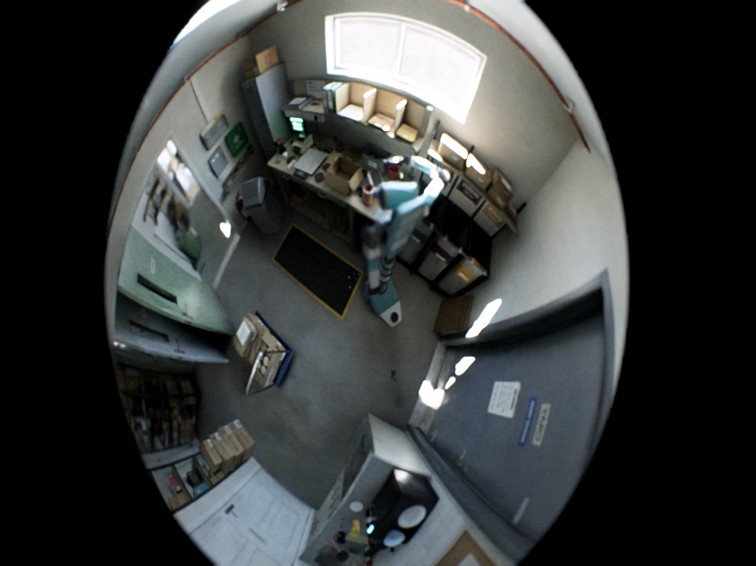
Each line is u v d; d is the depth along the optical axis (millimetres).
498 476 388
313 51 802
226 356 1703
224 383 1580
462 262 1471
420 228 1508
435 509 544
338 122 1470
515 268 924
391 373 1869
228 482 640
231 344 1766
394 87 917
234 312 1898
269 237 2252
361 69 954
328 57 855
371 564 366
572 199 268
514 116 492
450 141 928
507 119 555
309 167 1442
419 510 523
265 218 1937
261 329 1528
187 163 739
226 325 1652
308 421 1634
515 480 253
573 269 288
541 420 308
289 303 2013
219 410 1426
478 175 914
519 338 779
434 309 2110
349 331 1977
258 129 1383
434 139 1090
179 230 1538
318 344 1909
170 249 1168
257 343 1437
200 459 848
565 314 336
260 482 1054
